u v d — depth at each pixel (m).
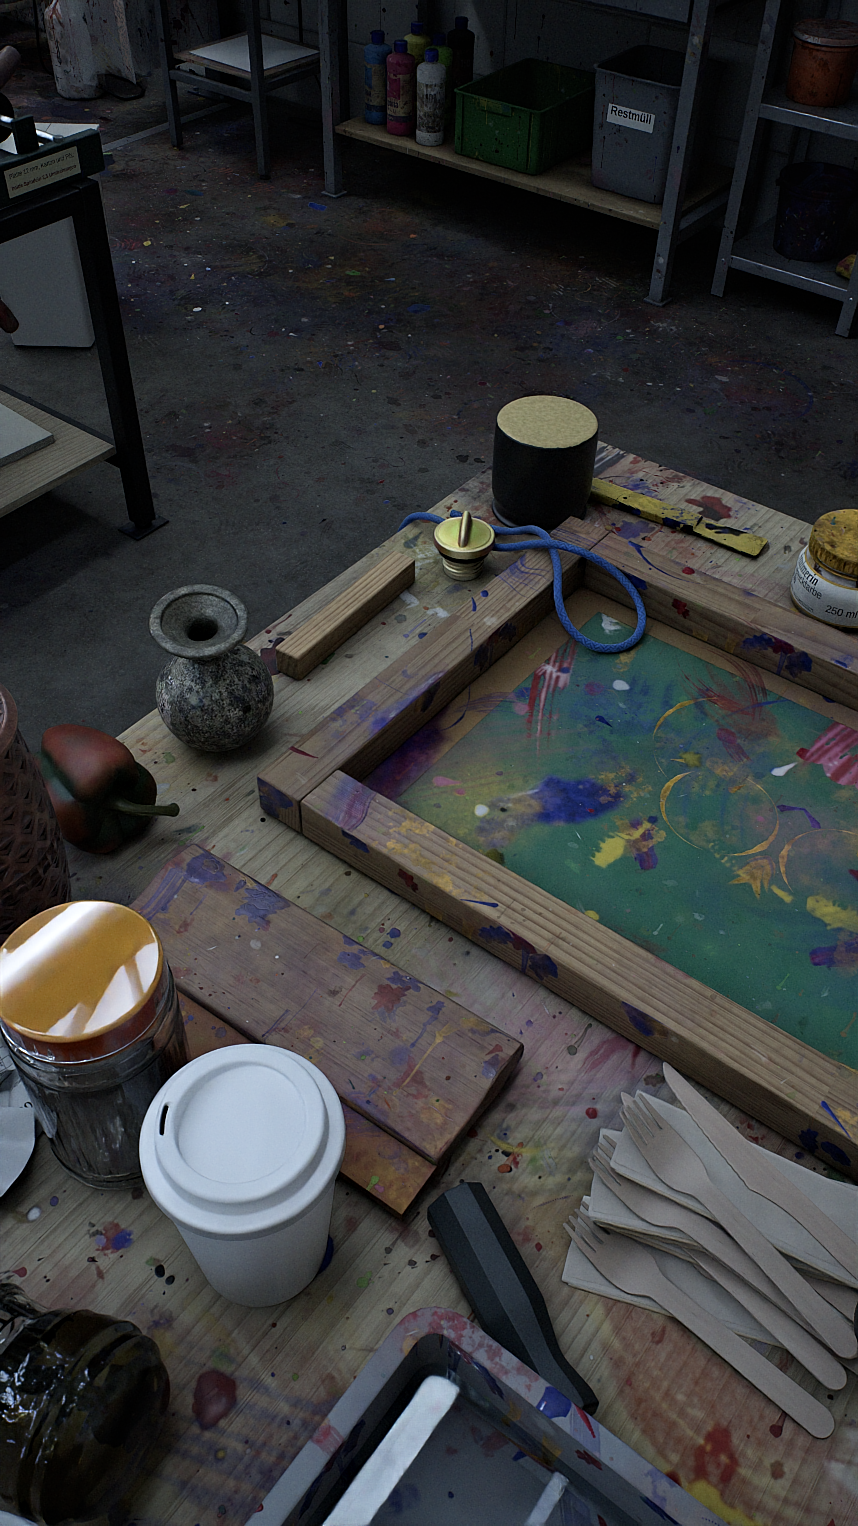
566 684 0.947
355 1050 0.698
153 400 2.911
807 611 1.008
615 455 1.191
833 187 3.279
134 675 2.217
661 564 1.001
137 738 0.901
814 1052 0.681
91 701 2.166
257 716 0.857
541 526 1.088
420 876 0.766
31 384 2.952
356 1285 0.624
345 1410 0.528
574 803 0.859
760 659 0.960
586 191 3.347
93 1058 0.560
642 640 0.987
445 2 3.803
